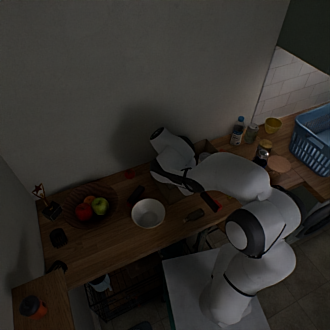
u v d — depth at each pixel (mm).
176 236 1105
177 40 966
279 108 1577
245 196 601
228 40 1067
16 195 992
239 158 644
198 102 1246
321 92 1660
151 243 1084
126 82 996
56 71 853
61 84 891
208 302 965
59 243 1052
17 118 907
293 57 1304
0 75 788
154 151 1360
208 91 1223
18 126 930
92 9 772
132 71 974
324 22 961
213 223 1163
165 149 870
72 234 1110
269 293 1792
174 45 975
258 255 568
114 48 883
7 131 925
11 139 954
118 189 1270
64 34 786
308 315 1702
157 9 854
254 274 627
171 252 1477
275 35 1160
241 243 553
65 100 939
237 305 726
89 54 861
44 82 861
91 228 1052
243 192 597
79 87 927
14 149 989
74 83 908
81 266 1019
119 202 1220
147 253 1072
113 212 1111
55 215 1145
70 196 1164
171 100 1161
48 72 844
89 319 1483
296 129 1325
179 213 1181
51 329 615
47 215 1116
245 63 1200
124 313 1708
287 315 1702
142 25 870
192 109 1262
